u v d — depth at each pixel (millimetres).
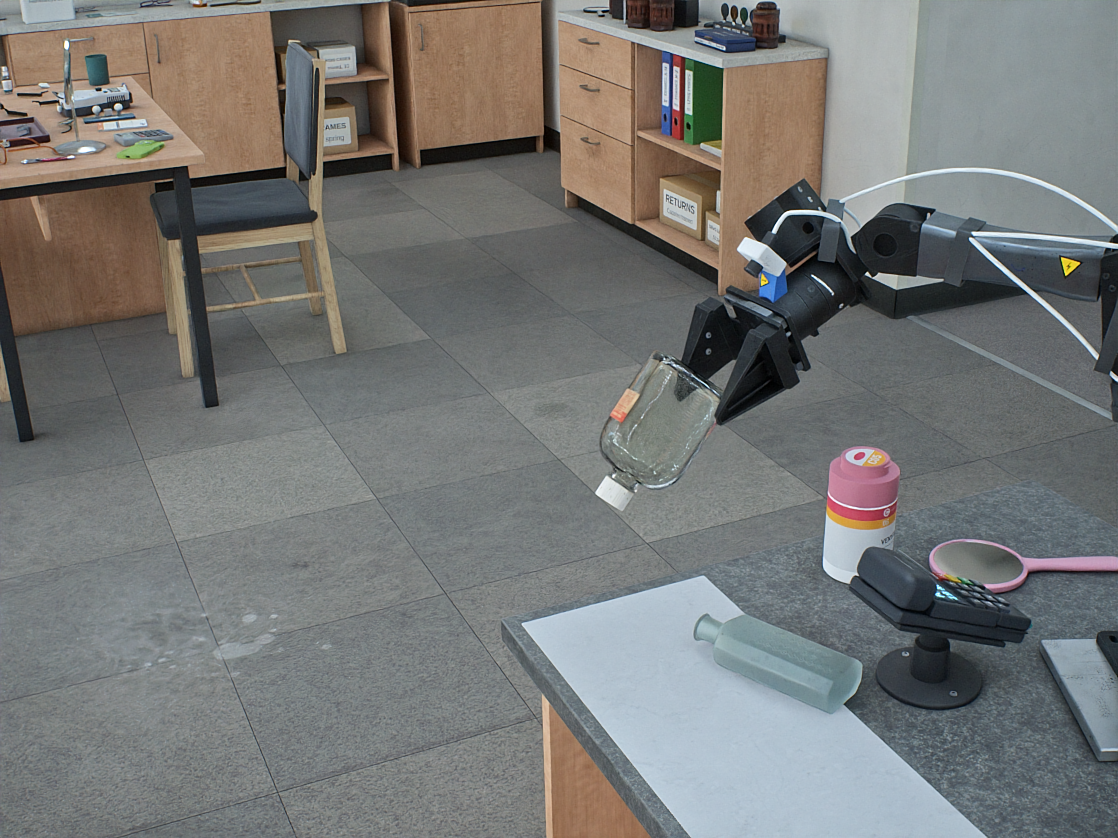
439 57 6346
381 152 6421
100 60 4583
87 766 2475
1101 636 1446
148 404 3995
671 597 1584
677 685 1425
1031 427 3733
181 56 5861
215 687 2696
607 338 4413
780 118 4604
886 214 1312
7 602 2999
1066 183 4638
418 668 2746
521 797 2381
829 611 1551
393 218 5746
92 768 2469
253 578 3078
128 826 2325
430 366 4222
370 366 4232
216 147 6069
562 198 5982
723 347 1395
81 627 2902
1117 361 1234
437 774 2442
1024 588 1586
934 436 3693
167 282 4455
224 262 5237
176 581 3072
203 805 2373
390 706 2631
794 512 3315
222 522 3323
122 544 3231
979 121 4381
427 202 5967
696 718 1373
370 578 3070
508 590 3013
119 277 4619
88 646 2835
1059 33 4386
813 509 3327
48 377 4203
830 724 1359
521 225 5611
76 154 3662
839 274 1358
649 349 4317
